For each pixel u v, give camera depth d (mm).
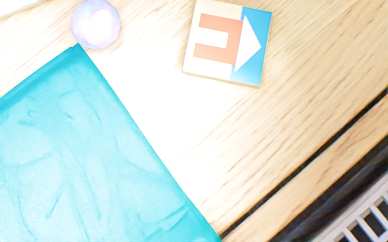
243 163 615
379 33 608
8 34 655
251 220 613
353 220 635
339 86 609
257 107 618
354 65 609
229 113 621
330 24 616
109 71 639
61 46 647
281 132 613
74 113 634
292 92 615
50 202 630
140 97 633
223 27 619
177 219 611
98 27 609
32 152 637
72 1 650
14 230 632
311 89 613
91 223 624
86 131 631
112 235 620
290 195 610
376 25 609
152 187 618
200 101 625
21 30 654
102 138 628
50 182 632
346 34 613
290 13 621
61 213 628
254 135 616
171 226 611
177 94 629
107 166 626
